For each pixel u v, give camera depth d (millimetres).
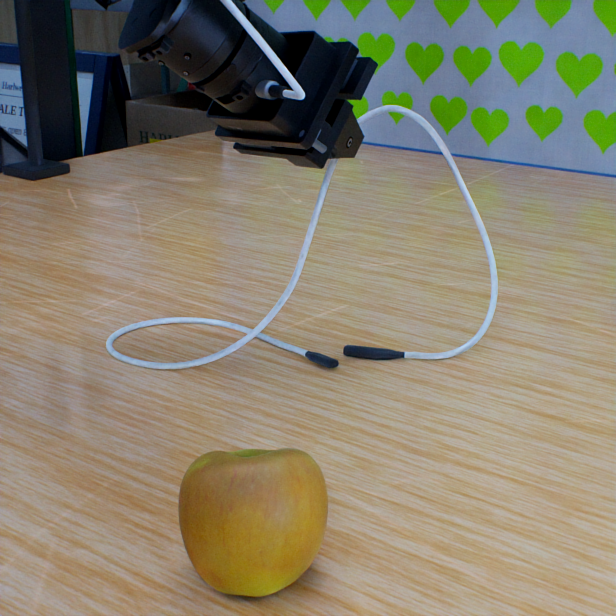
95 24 6490
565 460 639
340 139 703
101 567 535
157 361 788
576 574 527
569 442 661
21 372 770
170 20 624
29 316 881
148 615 497
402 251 1053
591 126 1354
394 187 1312
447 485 611
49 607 504
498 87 1419
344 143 711
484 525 570
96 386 746
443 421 690
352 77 678
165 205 1233
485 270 993
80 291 942
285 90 640
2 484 615
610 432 674
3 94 2607
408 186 1317
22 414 704
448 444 659
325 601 506
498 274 981
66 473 627
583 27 1328
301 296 926
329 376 760
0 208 1222
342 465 634
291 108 659
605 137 1346
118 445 660
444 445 658
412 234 1111
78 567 535
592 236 1099
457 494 601
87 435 674
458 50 1441
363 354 787
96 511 586
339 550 548
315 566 534
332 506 589
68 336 838
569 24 1338
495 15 1396
